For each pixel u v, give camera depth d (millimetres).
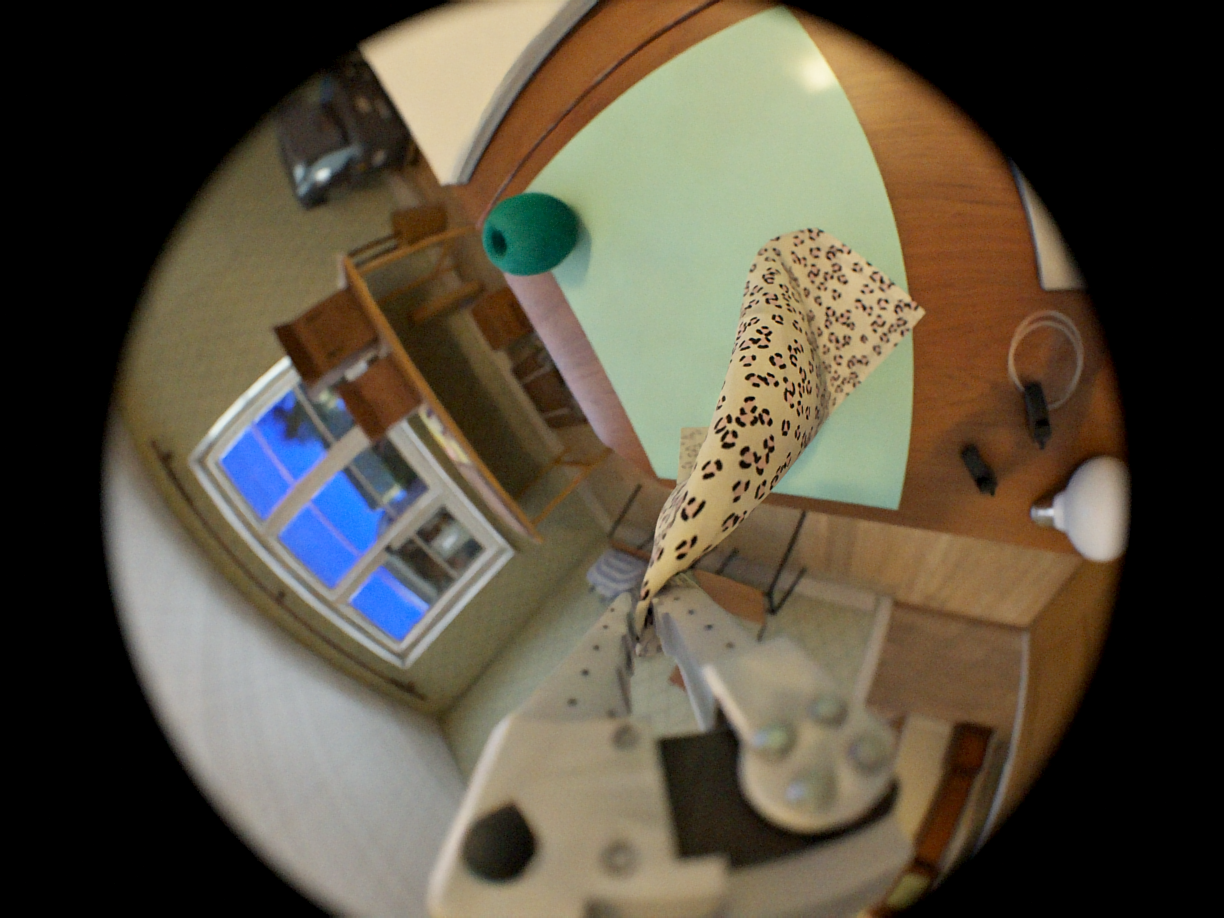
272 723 508
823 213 119
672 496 170
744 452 104
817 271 151
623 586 1534
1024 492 109
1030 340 61
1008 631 599
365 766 787
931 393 148
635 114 121
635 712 1389
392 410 1145
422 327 1495
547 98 126
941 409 148
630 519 2515
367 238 1081
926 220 76
